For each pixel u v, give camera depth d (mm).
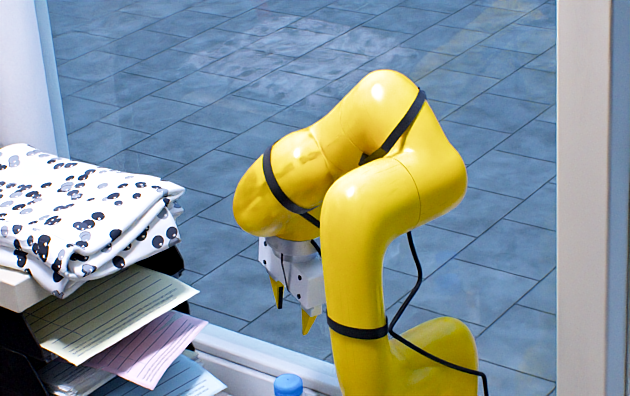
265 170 1626
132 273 1861
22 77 2007
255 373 2036
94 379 1735
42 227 1693
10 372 1735
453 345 1589
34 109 2033
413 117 1520
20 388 1735
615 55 1393
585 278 1503
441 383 1577
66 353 1695
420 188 1494
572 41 1408
